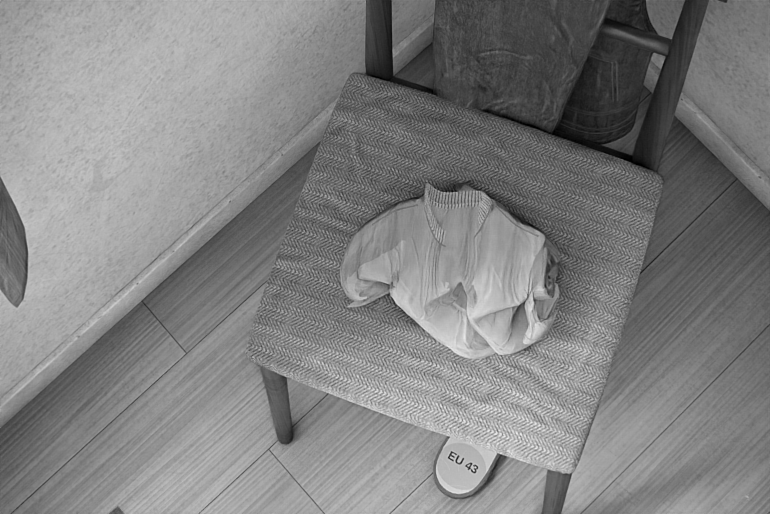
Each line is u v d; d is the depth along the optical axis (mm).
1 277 1515
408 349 1903
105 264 2259
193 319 2414
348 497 2323
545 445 1864
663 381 2358
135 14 1814
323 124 2452
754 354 2365
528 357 1893
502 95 1967
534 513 2306
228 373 2386
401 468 2333
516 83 1915
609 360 1897
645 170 1968
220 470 2342
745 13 2104
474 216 1882
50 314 2241
